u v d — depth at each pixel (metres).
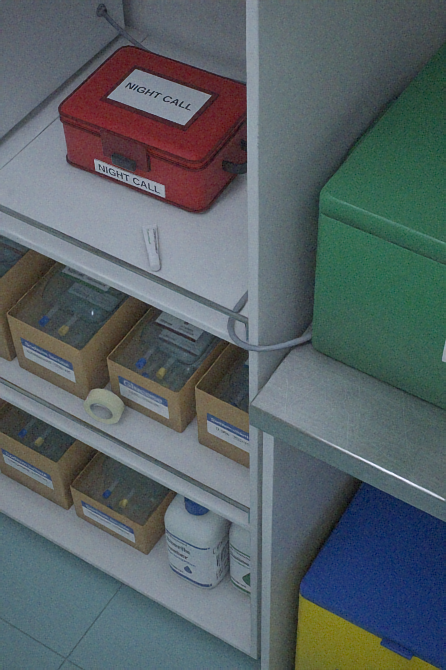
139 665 1.894
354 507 1.593
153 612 1.955
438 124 1.099
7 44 1.381
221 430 1.557
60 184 1.408
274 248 1.136
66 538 1.936
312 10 0.984
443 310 1.052
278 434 1.168
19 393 1.682
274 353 1.266
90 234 1.352
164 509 1.891
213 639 1.921
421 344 1.101
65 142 1.459
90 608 1.962
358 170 1.059
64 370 1.638
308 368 1.191
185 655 1.903
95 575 2.002
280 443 1.269
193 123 1.340
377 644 1.507
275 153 1.041
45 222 1.366
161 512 1.885
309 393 1.171
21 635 1.932
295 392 1.172
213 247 1.334
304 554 1.588
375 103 1.221
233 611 1.844
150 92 1.376
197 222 1.361
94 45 1.543
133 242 1.342
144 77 1.394
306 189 1.146
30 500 1.985
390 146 1.079
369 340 1.141
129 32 1.608
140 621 1.944
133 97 1.370
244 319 1.217
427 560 1.538
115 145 1.346
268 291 1.171
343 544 1.556
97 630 1.935
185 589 1.871
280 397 1.168
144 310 1.695
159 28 1.587
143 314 1.698
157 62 1.419
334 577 1.525
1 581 1.997
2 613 1.958
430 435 1.134
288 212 1.129
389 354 1.139
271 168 1.047
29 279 1.670
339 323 1.149
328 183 1.049
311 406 1.160
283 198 1.103
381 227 1.023
